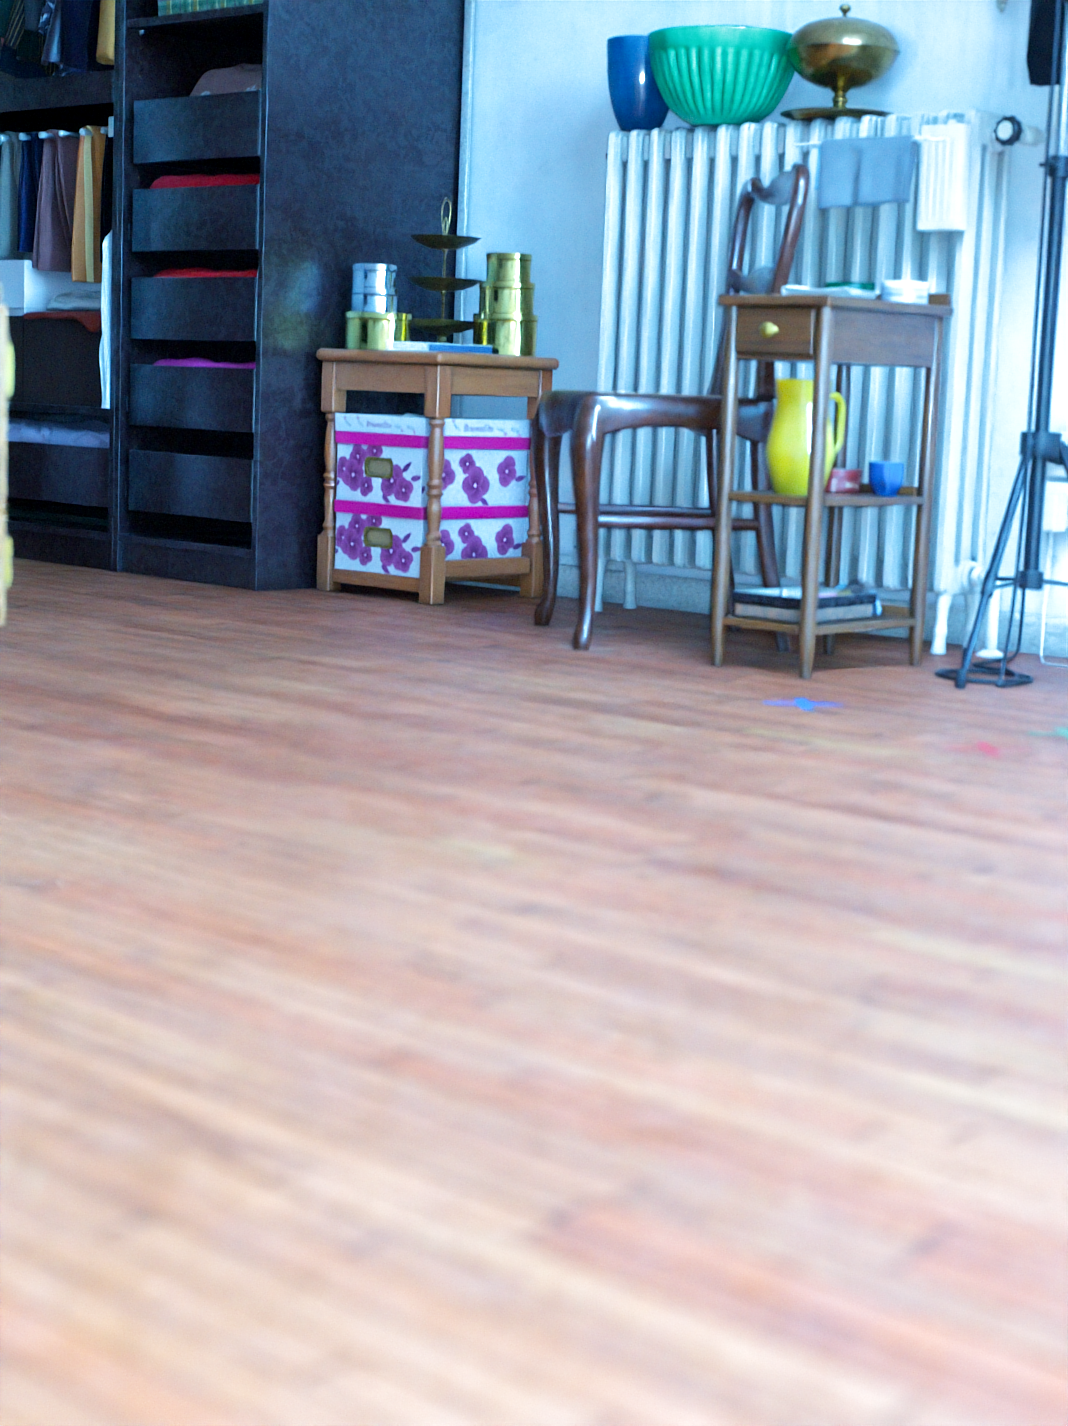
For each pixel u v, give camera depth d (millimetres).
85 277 5215
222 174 4865
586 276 4887
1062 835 2427
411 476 4696
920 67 4287
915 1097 1491
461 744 2878
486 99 5044
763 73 4292
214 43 5150
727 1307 1135
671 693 3447
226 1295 1126
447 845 2248
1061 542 4164
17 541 5413
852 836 2374
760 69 4290
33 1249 1175
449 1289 1144
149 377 5023
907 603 4388
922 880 2169
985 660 4064
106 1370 1036
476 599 4834
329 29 4778
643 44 4489
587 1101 1455
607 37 4796
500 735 2964
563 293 4935
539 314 4987
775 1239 1229
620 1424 1003
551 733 2999
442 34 5022
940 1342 1103
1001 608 4260
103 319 5085
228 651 3753
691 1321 1117
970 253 4032
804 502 3667
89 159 5188
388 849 2215
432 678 3511
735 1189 1304
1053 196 3661
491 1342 1083
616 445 4600
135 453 5078
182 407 4953
